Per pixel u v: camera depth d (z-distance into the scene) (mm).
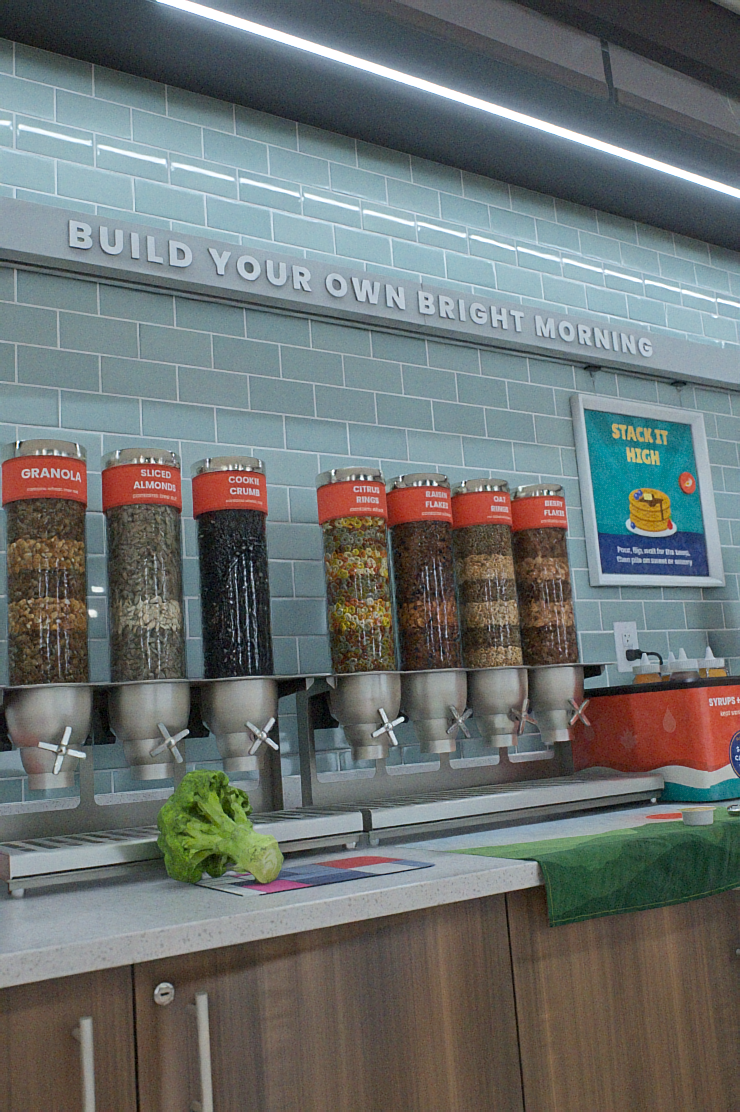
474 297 2353
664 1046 1391
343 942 1159
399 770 2090
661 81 1949
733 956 1495
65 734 1445
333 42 2018
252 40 1994
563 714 1998
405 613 1881
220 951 1080
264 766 1769
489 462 2401
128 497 1585
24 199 1896
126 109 2047
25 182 1903
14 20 1885
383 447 2242
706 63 1947
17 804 1679
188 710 1586
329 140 2316
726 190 2690
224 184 2141
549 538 2048
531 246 2611
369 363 2262
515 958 1284
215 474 1678
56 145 1950
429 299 2269
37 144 1930
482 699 1916
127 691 1537
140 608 1562
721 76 1985
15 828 1531
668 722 1941
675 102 1961
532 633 2028
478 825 1784
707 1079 1423
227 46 2006
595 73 1843
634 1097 1347
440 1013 1211
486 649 1927
